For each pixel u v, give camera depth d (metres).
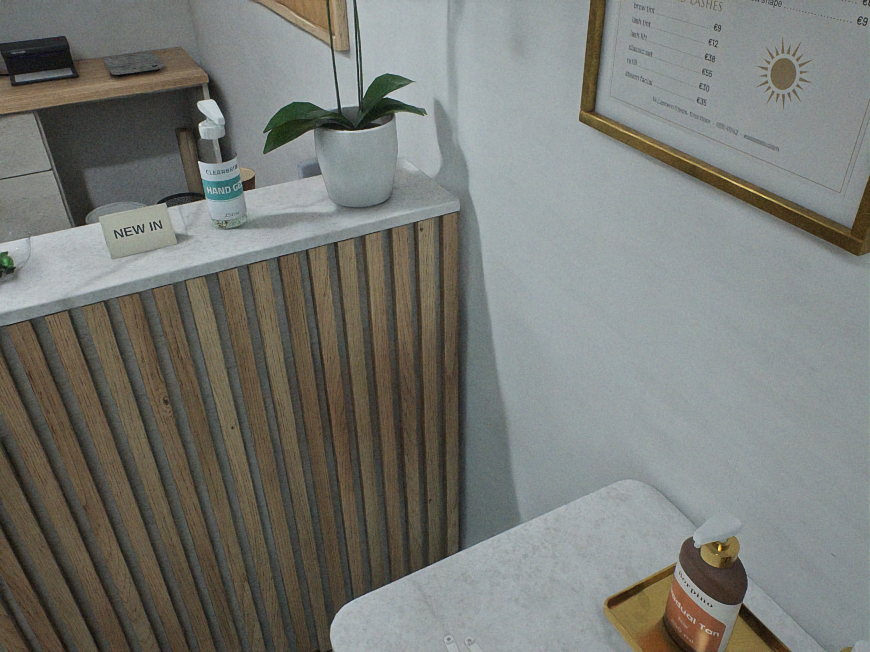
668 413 0.895
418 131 1.294
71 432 1.063
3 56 2.347
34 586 1.190
